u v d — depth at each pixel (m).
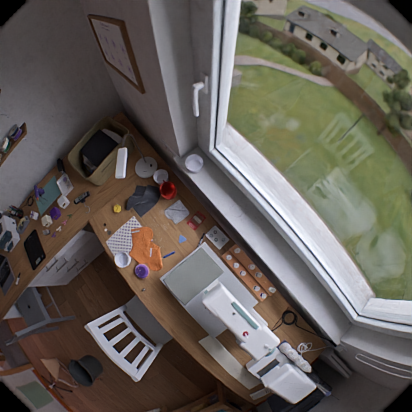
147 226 1.076
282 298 0.963
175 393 1.322
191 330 0.915
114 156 1.068
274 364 0.773
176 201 1.118
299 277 0.809
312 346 0.861
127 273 0.999
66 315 1.528
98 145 1.081
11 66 0.400
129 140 1.098
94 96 1.052
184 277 0.919
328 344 0.976
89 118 1.167
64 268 1.339
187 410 1.151
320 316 0.747
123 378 1.349
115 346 1.470
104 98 1.129
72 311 1.549
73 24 0.511
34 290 1.214
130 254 1.013
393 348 0.331
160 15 0.296
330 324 0.730
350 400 0.532
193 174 0.947
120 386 1.307
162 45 0.385
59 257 1.168
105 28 0.472
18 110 0.651
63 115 0.971
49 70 0.644
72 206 1.106
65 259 1.228
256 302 0.884
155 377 1.382
